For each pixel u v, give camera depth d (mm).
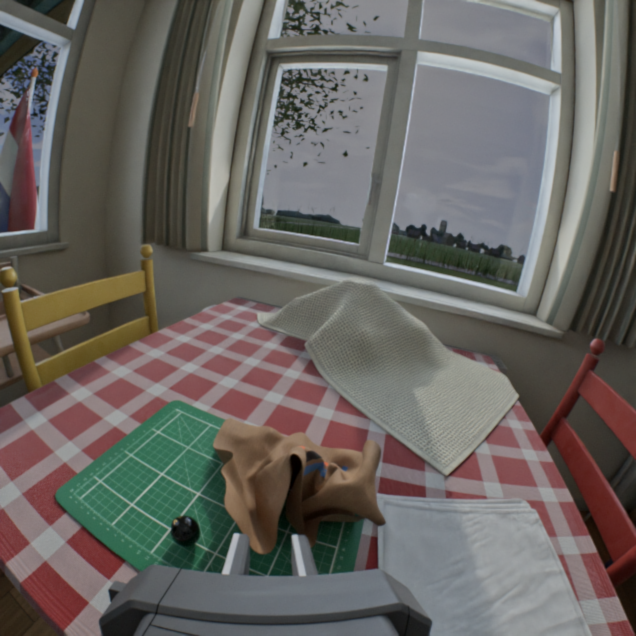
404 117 862
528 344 810
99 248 1137
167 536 189
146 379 409
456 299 924
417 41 758
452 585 175
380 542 222
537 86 731
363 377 536
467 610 149
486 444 380
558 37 603
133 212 1071
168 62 738
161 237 984
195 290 1079
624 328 616
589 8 436
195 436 321
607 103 464
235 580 74
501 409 473
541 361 810
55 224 886
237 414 383
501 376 606
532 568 177
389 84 877
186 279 1078
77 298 444
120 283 554
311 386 488
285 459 226
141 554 164
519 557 193
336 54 884
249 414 389
